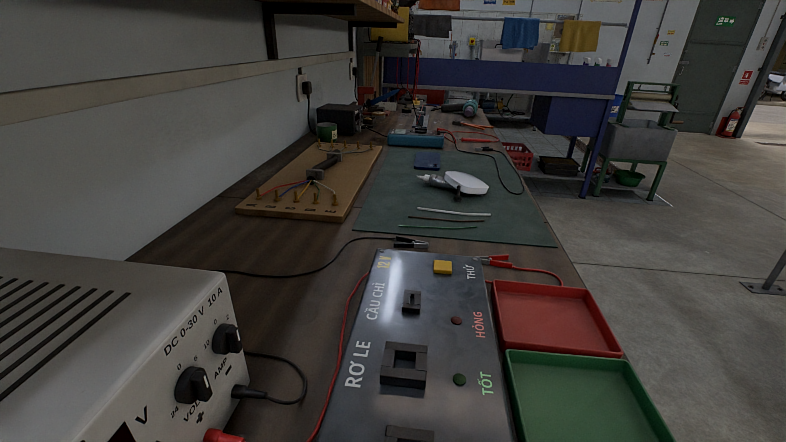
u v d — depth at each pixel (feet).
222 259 1.785
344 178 2.731
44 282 0.854
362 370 1.040
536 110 10.240
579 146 15.223
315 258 1.822
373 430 0.879
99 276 0.889
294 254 1.848
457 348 1.127
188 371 0.786
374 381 1.008
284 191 2.467
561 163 9.866
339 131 4.091
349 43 5.711
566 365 1.230
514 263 1.839
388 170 3.048
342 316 1.449
